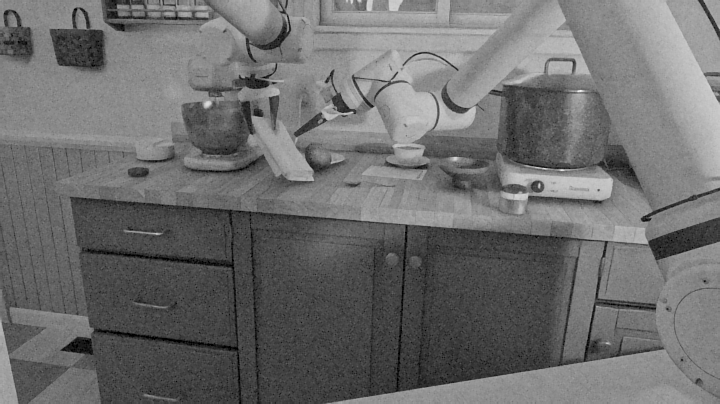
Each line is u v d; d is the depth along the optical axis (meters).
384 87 1.244
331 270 1.320
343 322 1.358
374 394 1.411
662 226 0.620
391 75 1.252
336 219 1.274
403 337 1.335
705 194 0.584
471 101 1.207
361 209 1.225
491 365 1.314
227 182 1.395
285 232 1.318
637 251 1.158
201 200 1.297
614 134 1.659
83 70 1.939
